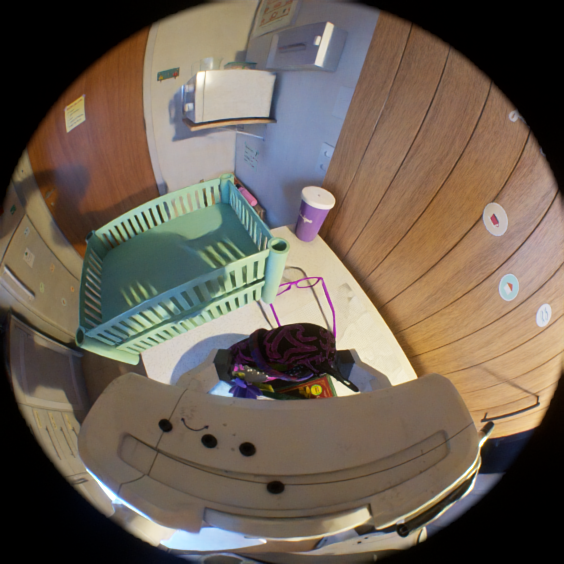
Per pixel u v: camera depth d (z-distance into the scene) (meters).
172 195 0.257
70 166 0.268
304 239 0.532
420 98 0.115
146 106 0.386
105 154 0.447
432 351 0.343
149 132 0.555
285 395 0.272
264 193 0.968
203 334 0.363
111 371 0.750
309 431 0.054
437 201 0.229
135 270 0.232
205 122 0.482
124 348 0.194
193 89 0.299
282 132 0.590
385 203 0.344
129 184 0.751
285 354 0.099
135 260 0.241
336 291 0.472
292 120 0.506
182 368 0.316
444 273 0.273
